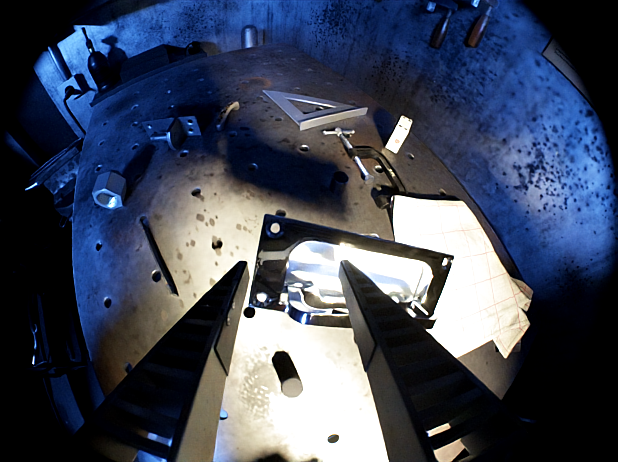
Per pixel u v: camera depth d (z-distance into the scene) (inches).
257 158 13.85
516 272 12.24
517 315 9.63
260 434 7.04
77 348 26.04
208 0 23.00
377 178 14.20
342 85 19.82
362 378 8.75
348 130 15.55
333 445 7.01
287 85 18.65
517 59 7.59
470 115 14.30
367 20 16.80
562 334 9.97
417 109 19.19
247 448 6.57
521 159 11.64
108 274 9.28
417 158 15.83
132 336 8.15
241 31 29.75
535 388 12.71
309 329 9.67
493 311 10.55
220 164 13.37
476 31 8.46
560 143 7.72
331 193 13.19
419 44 14.23
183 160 13.28
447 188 14.83
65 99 17.22
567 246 9.37
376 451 6.82
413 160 15.63
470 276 11.34
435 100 16.69
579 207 7.64
